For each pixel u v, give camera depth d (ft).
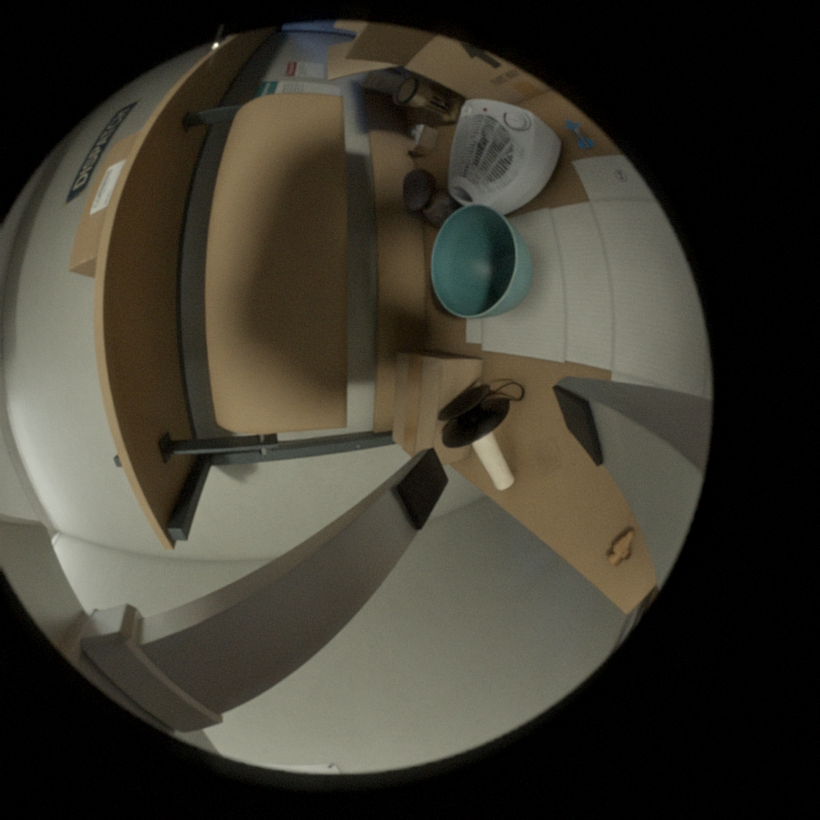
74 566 1.000
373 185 1.451
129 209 0.483
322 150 0.606
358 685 0.826
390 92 0.913
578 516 0.606
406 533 0.176
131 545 1.768
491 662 0.713
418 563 2.181
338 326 0.853
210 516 1.956
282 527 2.210
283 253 0.733
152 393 0.973
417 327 1.888
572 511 0.652
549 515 0.793
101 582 1.099
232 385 0.860
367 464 2.251
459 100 0.492
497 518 2.632
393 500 0.186
